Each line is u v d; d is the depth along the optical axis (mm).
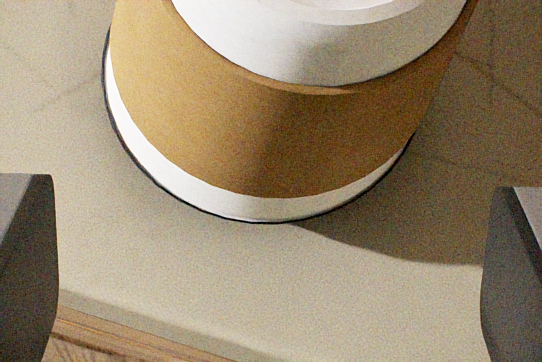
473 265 258
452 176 263
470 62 270
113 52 221
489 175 264
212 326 250
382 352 252
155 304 250
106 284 250
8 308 127
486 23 273
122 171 256
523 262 133
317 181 215
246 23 157
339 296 254
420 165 263
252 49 163
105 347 503
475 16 273
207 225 255
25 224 135
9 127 257
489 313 152
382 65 167
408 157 263
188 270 252
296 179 212
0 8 263
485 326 154
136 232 253
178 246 253
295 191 219
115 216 254
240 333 250
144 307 250
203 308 250
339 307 253
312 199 233
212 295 251
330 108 176
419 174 262
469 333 254
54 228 154
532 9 275
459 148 265
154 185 256
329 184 220
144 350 460
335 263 255
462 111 267
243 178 213
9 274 127
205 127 196
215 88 178
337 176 216
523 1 275
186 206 256
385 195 260
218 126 192
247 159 203
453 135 265
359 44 158
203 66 174
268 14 155
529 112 268
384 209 259
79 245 251
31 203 139
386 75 172
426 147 264
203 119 193
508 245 141
